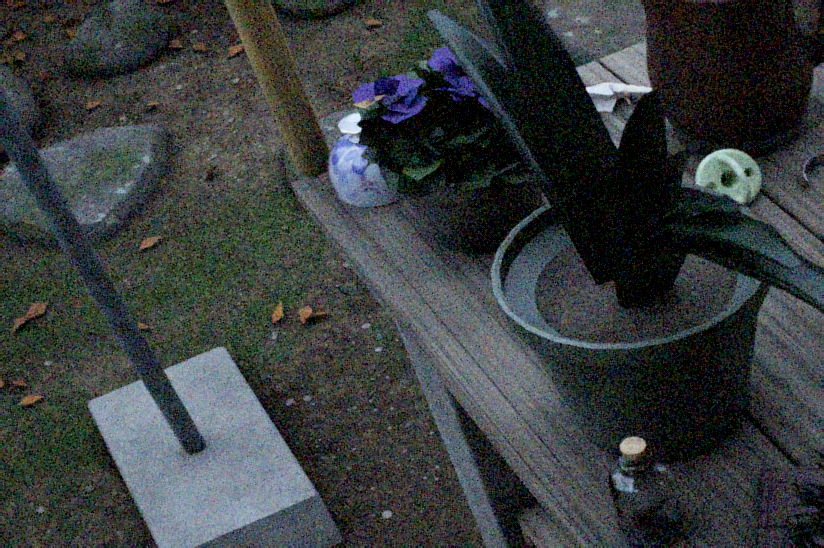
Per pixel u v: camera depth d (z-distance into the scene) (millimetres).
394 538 2465
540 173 976
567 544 1498
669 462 1044
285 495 2457
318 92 3490
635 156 856
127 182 3307
